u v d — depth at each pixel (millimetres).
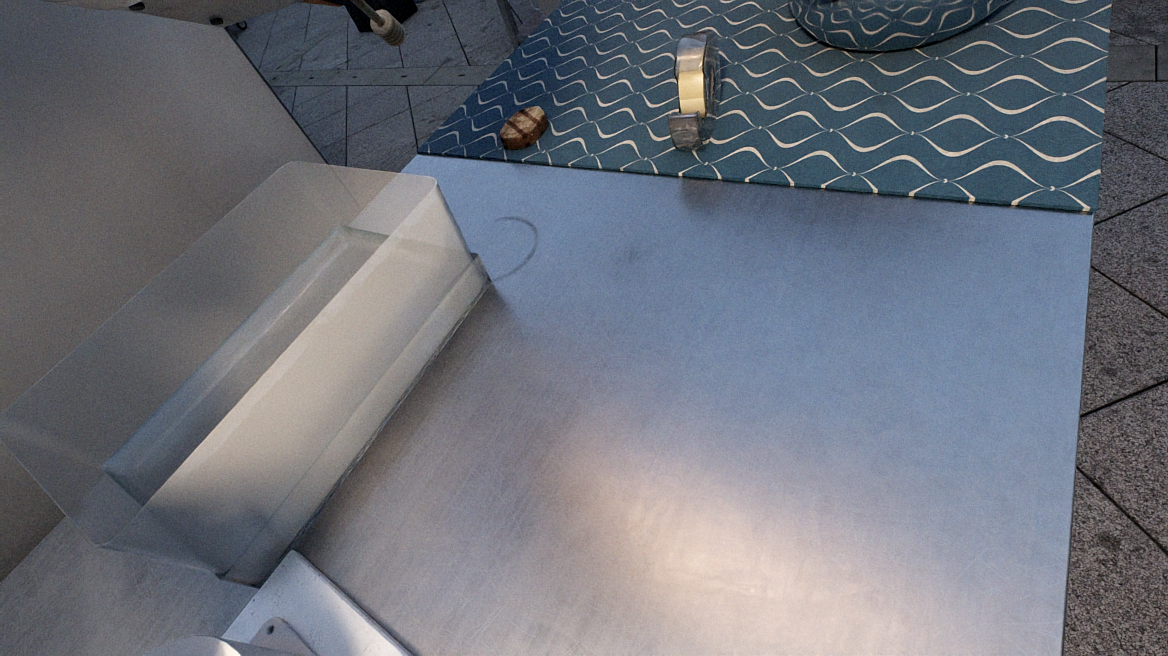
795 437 338
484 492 378
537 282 496
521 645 310
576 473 366
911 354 349
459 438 413
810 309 392
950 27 496
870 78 532
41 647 407
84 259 1534
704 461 345
